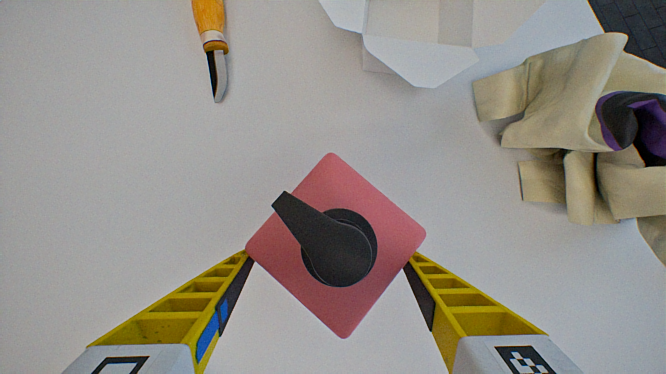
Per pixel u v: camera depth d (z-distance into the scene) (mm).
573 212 238
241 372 237
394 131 279
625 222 271
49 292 242
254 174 266
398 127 280
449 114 284
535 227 267
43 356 233
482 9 228
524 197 267
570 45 232
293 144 273
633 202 204
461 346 84
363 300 130
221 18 276
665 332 255
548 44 302
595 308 256
